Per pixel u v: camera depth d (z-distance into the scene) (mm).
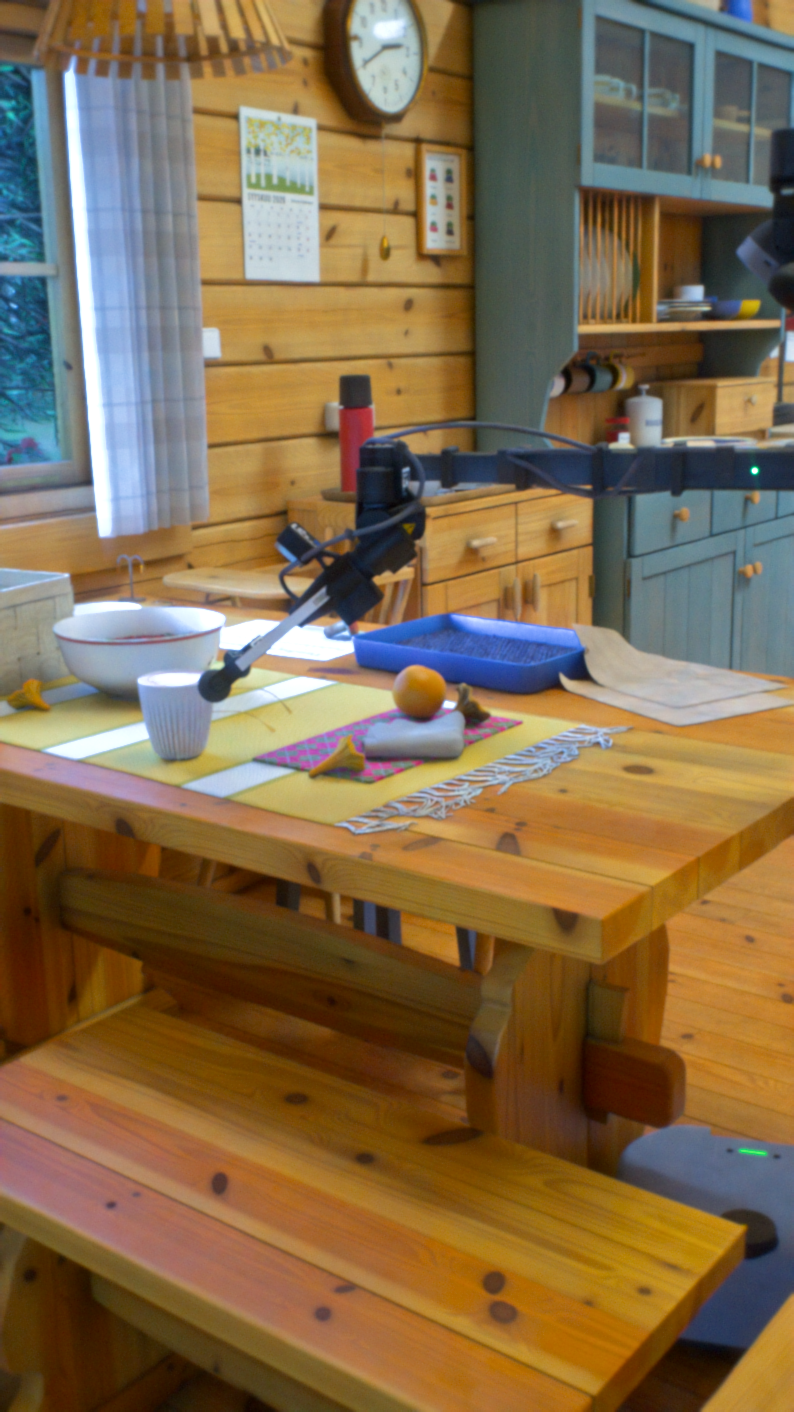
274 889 3363
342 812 1568
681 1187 1888
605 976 1907
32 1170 1445
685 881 1405
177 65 2136
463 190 3659
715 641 4079
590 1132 1933
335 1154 1461
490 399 3800
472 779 1671
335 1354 1177
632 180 3703
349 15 3180
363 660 2233
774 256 1483
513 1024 1737
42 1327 1593
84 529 2849
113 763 1766
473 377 3834
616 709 1967
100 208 2644
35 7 2626
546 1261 1287
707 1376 1782
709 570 3989
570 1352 1173
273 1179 1421
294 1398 1463
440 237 3630
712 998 2775
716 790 1620
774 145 1468
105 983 2596
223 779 1693
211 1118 1533
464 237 3688
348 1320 1217
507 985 1729
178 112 2733
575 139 3505
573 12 3441
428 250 3580
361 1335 1198
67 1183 1422
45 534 2777
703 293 4693
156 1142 1490
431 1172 1427
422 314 3628
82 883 2436
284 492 3318
